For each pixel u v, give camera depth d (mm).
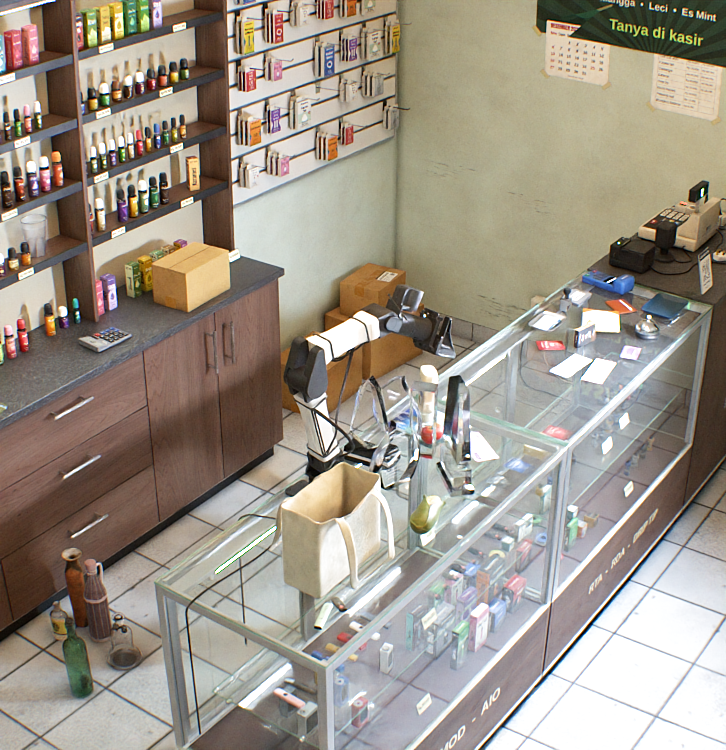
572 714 3765
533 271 5651
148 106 4347
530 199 5506
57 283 4231
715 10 4633
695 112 4870
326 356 2911
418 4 5426
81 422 3996
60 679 3869
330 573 2814
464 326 6009
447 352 3165
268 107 4863
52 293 4224
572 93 5167
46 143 3994
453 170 5685
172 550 4512
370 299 5558
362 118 5471
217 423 4621
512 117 5388
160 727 3695
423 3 5409
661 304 4191
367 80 5335
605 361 3825
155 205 4367
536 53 5188
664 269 4463
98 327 4207
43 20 3805
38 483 3901
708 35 4696
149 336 4149
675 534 4616
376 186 5765
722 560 4466
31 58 3678
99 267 4384
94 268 4157
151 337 4142
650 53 4880
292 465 5033
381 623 2755
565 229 5462
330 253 5610
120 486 4251
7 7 3505
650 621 4164
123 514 4306
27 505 3884
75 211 4072
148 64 4280
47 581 4059
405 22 5505
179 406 4404
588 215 5365
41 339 4126
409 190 5876
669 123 4960
